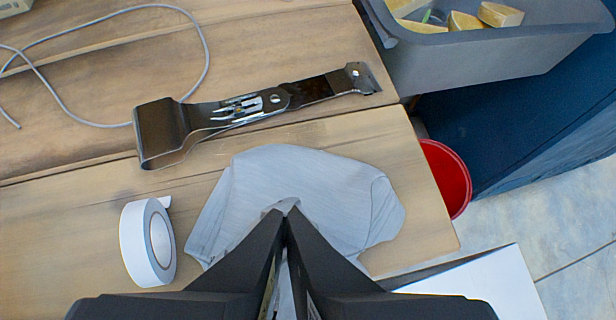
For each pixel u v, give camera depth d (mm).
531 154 745
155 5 356
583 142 749
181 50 329
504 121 818
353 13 358
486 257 308
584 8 432
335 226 236
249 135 287
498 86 811
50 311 218
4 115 288
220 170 273
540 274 1085
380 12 361
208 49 330
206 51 323
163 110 268
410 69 413
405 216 260
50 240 242
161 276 199
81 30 344
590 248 1124
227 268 78
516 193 1225
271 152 256
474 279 299
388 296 57
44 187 261
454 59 410
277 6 360
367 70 319
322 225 236
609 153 1113
